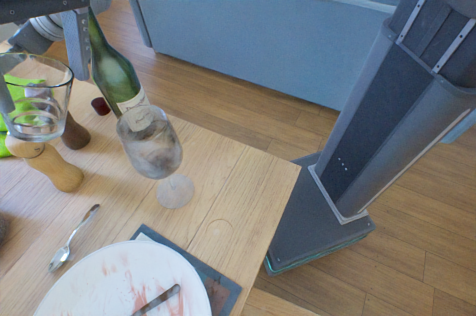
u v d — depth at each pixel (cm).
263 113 163.6
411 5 50.1
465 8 19.9
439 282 111.1
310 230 99.1
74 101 65.7
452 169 140.5
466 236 121.3
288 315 66.0
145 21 168.7
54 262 44.7
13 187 52.9
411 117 57.0
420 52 50.9
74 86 68.6
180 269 41.9
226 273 43.7
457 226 123.9
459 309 105.7
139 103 51.0
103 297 41.0
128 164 55.5
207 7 139.6
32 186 52.9
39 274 44.0
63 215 49.6
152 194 51.7
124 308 40.2
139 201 50.9
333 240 97.0
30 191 52.3
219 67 170.0
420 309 105.9
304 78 146.6
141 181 53.2
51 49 201.5
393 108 60.9
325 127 157.0
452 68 46.4
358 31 114.9
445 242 120.0
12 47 47.3
